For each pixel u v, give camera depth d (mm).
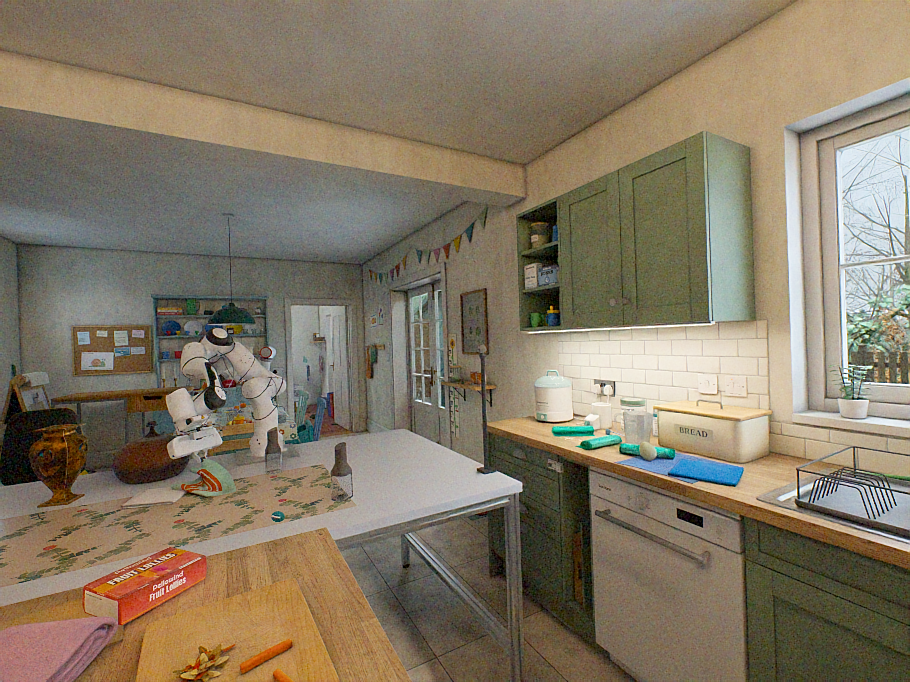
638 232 1829
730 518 1270
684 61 1901
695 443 1691
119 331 5089
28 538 1249
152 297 5057
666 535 1458
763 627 1210
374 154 2448
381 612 2164
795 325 1640
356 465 1882
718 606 1309
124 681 631
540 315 2491
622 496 1613
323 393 9563
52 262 4811
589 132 2471
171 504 1482
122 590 778
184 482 1721
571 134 2557
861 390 1503
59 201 3405
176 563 874
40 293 4757
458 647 1901
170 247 5083
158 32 1621
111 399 3992
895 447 1371
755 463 1555
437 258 4249
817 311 1650
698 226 1590
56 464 1495
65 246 4866
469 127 2431
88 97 1817
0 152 2544
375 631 722
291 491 1573
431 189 2779
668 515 1445
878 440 1407
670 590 1451
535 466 2092
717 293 1590
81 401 3909
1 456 2700
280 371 5976
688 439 1717
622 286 1906
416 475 1715
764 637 1208
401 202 3711
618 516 1637
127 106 1884
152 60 1777
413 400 5528
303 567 936
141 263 5217
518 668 1579
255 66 1837
